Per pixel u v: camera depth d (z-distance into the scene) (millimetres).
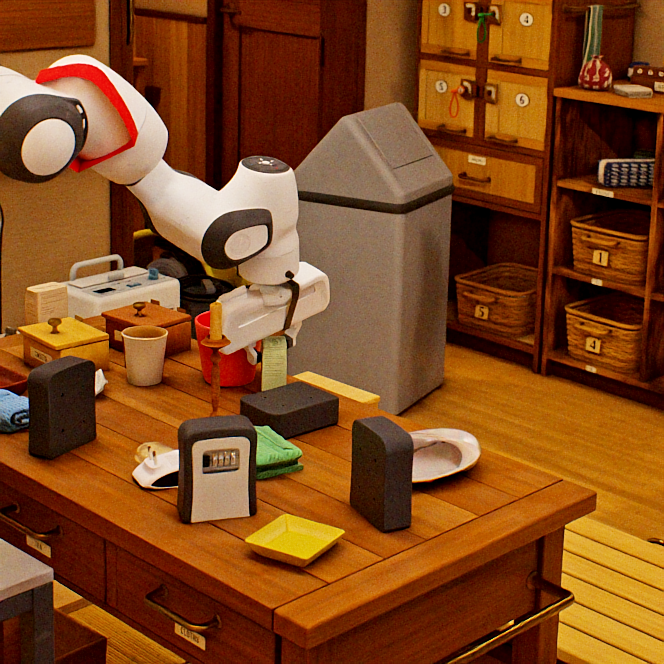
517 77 4416
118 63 3939
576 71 4400
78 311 3569
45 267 3888
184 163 5677
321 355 4139
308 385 2113
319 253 4084
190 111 5610
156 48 5706
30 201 3819
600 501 3598
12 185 3771
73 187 3911
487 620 1815
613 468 3804
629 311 4622
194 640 1710
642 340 4223
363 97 4652
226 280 4337
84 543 1850
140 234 4458
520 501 1841
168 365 2296
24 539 1951
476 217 5031
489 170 4539
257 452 1882
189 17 5527
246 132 5475
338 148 3999
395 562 1665
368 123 4033
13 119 1628
